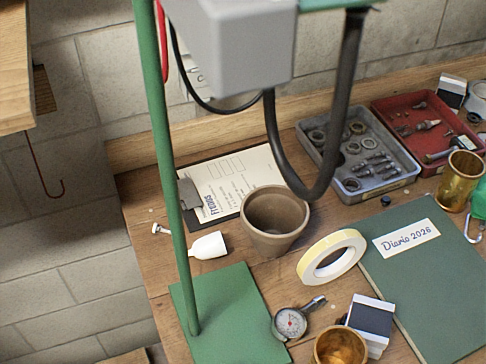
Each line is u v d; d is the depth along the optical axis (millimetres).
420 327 714
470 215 887
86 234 1094
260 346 707
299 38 929
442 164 937
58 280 1174
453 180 848
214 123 977
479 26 1097
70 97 828
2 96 475
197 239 862
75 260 1144
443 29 1059
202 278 791
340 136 307
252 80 235
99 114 878
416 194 935
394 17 979
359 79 1070
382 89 1096
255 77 234
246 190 939
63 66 780
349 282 798
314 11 221
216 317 741
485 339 694
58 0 697
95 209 1048
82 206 1026
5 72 507
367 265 797
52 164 915
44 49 744
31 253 1067
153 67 362
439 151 1017
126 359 1483
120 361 1477
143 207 914
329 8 223
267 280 803
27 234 1020
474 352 700
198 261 829
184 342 724
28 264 1090
